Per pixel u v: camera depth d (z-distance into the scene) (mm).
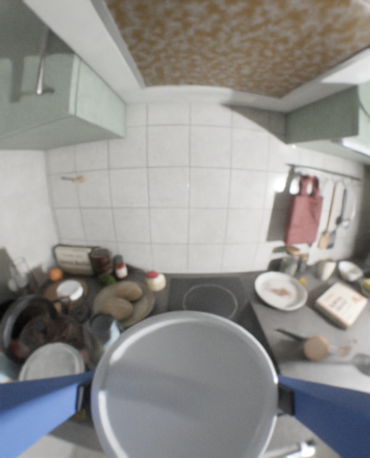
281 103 398
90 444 110
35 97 201
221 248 649
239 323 411
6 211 370
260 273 652
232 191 579
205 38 180
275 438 118
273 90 333
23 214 449
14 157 383
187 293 551
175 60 251
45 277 544
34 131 261
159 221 617
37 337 217
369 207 583
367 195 563
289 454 126
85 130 352
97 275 587
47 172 556
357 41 92
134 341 53
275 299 487
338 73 171
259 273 653
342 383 166
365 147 263
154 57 237
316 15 85
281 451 296
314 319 371
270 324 395
